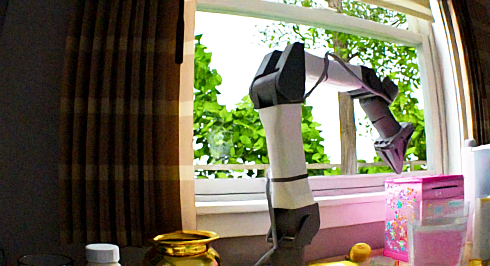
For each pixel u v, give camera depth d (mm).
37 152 651
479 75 937
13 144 634
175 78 666
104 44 634
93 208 595
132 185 620
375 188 970
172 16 685
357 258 734
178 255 516
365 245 726
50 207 647
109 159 622
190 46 681
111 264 419
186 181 660
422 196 676
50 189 652
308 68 706
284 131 660
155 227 636
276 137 667
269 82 662
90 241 579
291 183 657
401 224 731
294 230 643
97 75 626
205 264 519
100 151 606
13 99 643
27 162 641
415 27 1173
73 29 614
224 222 751
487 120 975
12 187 624
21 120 645
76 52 627
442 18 1094
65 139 593
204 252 536
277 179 671
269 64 712
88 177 595
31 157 645
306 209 659
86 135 627
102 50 636
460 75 1068
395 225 750
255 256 777
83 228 590
